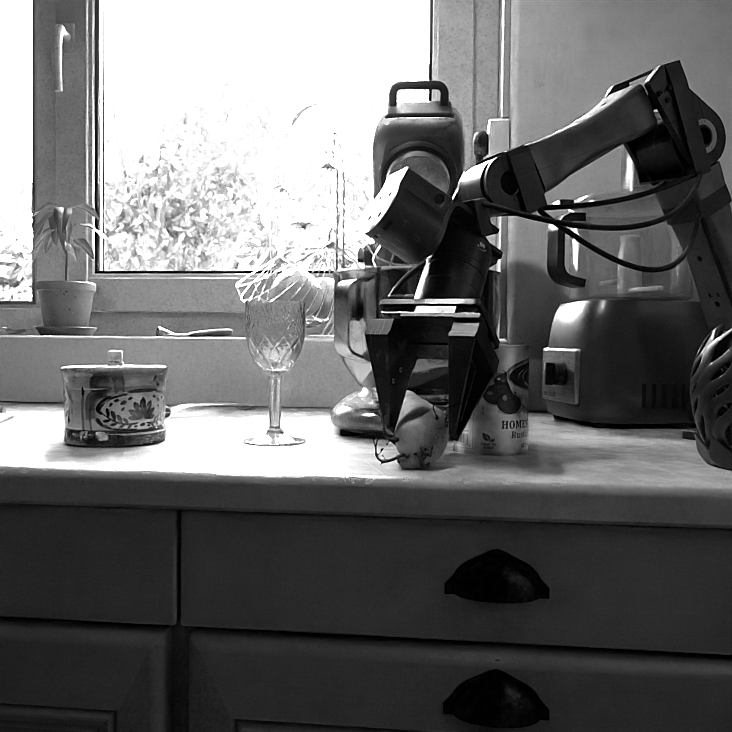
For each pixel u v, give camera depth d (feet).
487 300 3.026
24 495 2.259
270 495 2.176
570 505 2.082
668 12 4.089
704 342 2.459
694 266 2.971
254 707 2.232
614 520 2.070
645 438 3.056
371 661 2.190
